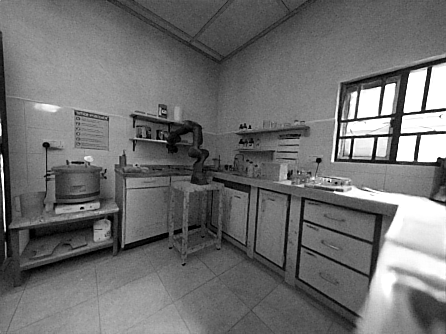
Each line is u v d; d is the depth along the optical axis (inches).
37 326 39.82
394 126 54.33
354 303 42.85
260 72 91.29
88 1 71.49
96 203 62.55
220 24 85.83
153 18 85.02
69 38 68.68
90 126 74.68
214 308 45.92
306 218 51.42
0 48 57.95
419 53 48.82
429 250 16.19
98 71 75.33
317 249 49.18
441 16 45.92
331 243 46.39
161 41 91.64
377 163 57.37
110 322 41.26
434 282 11.46
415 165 52.32
